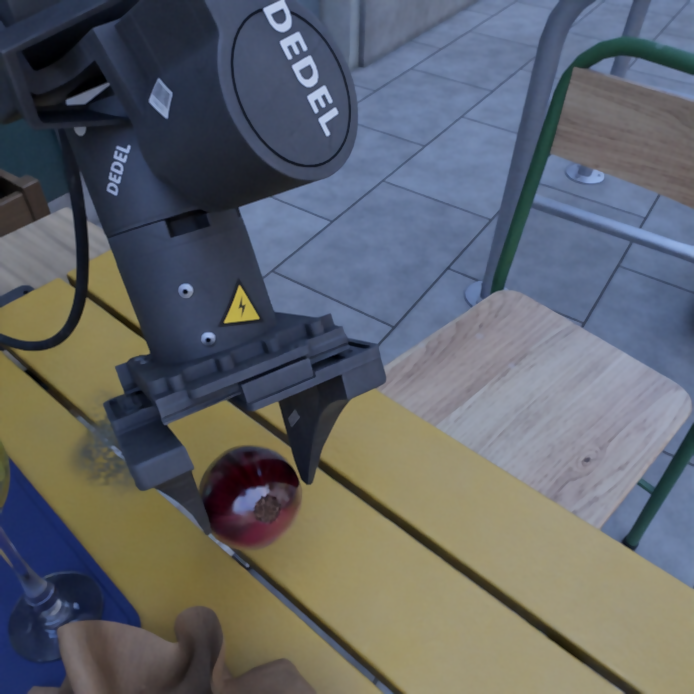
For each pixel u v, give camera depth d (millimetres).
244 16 181
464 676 349
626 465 769
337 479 449
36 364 507
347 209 1976
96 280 583
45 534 400
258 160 186
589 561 398
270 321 269
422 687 344
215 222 247
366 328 1591
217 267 248
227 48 177
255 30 184
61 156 1721
